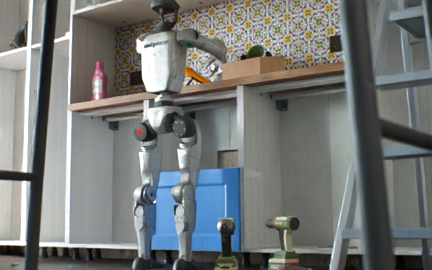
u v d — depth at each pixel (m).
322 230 3.226
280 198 3.374
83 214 3.872
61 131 4.314
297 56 3.439
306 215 3.287
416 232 1.459
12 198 4.655
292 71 3.006
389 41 3.129
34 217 1.166
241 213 3.099
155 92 3.185
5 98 4.693
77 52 3.970
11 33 4.783
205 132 3.713
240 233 3.082
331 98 3.277
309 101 3.348
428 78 1.646
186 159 3.024
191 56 3.857
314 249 2.858
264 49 3.564
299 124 3.368
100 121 4.055
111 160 4.104
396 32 3.113
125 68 4.161
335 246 1.579
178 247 3.268
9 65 4.613
